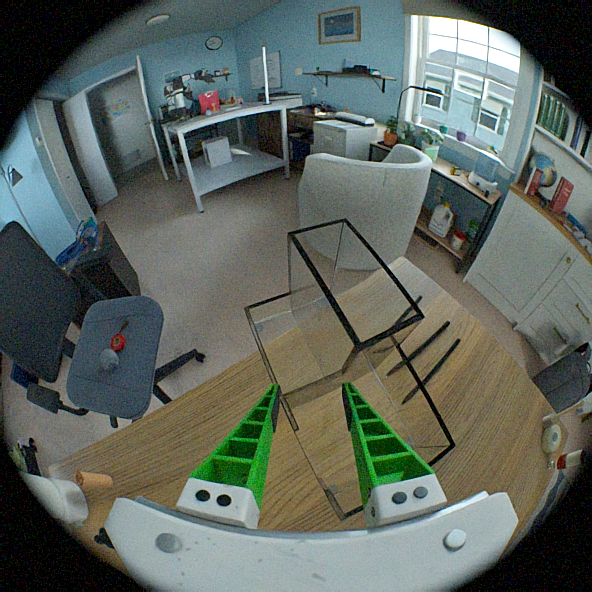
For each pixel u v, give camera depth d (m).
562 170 0.562
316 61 1.593
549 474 0.135
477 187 1.053
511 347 1.050
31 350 0.379
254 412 0.094
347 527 0.187
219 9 1.020
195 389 0.317
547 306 0.812
